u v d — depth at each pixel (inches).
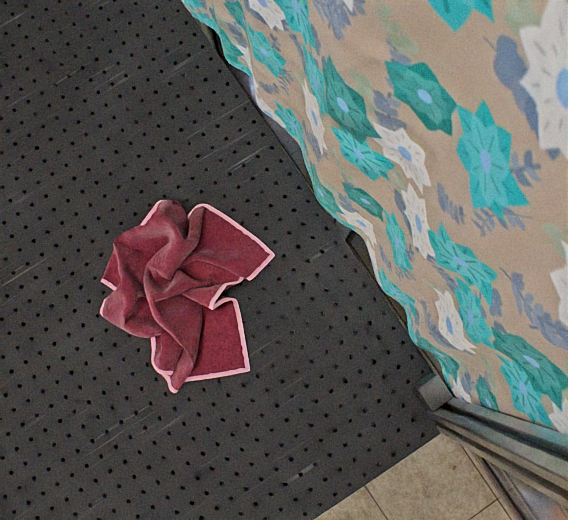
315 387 30.13
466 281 19.20
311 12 17.54
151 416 29.92
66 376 30.18
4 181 31.55
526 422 19.76
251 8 22.29
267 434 29.81
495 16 10.01
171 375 30.02
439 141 15.20
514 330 16.43
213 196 31.44
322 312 31.10
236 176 31.58
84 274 30.88
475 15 10.48
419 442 29.76
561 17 8.48
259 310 30.64
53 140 31.85
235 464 29.61
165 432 29.82
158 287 29.61
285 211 31.33
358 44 14.77
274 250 31.06
